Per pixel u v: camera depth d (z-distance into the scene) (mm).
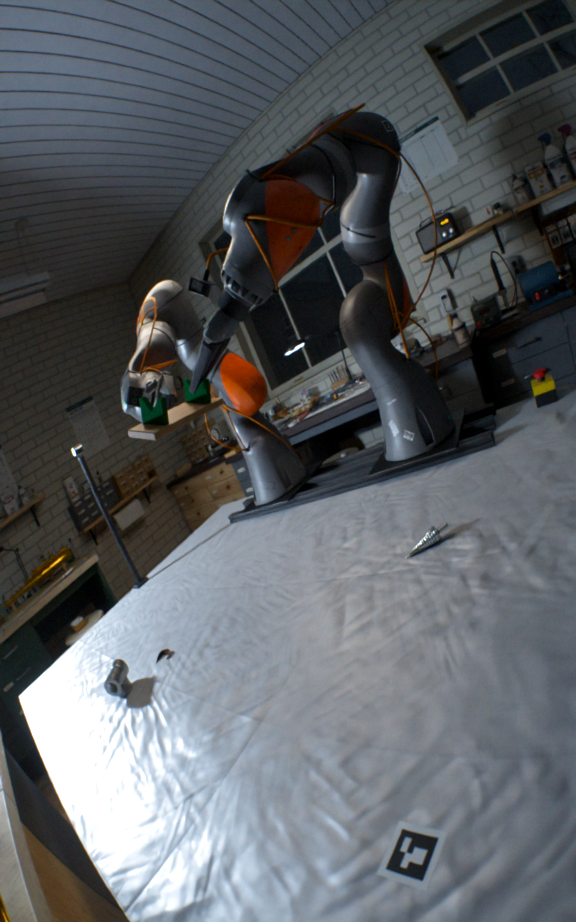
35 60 860
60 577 2002
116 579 2920
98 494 1369
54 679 963
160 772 469
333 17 1499
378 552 760
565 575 410
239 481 2649
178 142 2065
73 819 407
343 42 1731
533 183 1436
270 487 1366
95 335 3197
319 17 1470
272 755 428
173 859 316
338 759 379
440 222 1847
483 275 1941
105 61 1125
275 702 522
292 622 699
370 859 250
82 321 3100
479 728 317
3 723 1813
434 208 1942
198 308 3208
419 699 398
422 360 1826
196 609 969
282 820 331
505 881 170
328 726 434
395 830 267
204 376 707
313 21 1490
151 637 941
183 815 379
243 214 529
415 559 665
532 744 263
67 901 284
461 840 224
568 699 274
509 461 758
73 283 2864
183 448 3812
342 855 266
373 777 335
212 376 1289
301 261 2685
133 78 1333
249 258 564
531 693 311
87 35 927
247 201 531
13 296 1658
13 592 2180
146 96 1509
